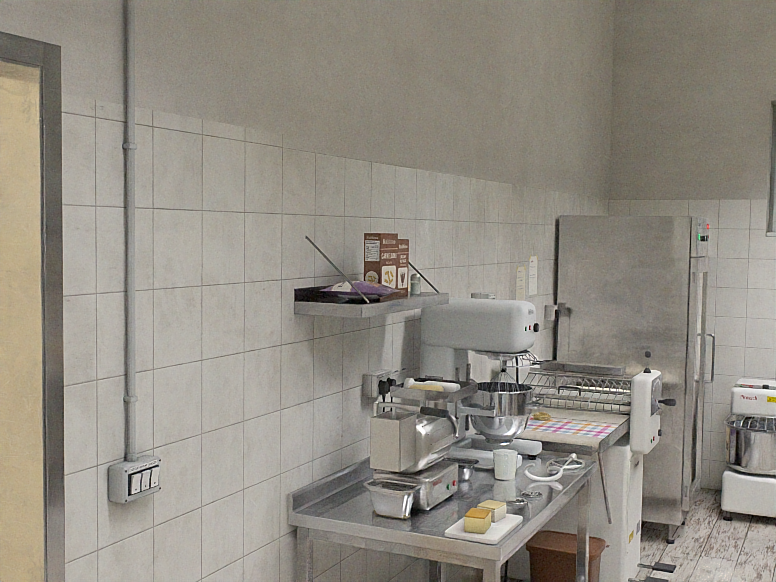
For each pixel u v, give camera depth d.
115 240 2.240
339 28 3.169
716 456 6.600
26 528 2.090
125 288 2.278
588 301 5.533
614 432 4.132
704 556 5.228
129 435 2.285
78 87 2.113
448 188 4.088
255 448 2.815
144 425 2.361
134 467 2.254
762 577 4.918
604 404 4.319
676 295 5.315
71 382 2.131
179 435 2.488
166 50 2.378
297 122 2.953
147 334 2.357
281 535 2.968
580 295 5.551
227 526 2.702
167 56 2.382
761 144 6.369
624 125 6.755
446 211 4.078
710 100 6.495
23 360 2.068
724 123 6.464
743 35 6.383
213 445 2.625
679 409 5.340
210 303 2.586
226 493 2.691
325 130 3.112
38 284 2.037
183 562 2.525
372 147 3.423
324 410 3.183
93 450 2.203
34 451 2.068
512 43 4.771
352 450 3.379
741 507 5.823
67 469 2.131
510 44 4.744
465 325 3.622
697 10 6.502
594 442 3.931
